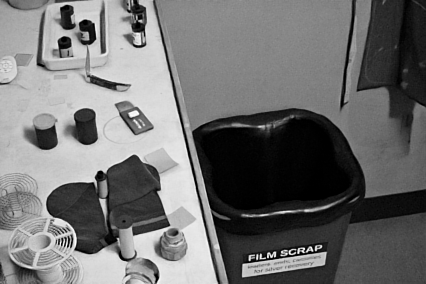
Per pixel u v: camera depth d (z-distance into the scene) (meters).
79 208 1.175
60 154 1.278
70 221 1.156
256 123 2.011
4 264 1.104
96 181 1.230
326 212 1.788
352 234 2.350
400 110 2.126
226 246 1.856
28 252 1.121
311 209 1.781
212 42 1.886
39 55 1.490
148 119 1.341
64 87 1.412
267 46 1.920
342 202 1.796
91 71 1.447
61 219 1.160
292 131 2.044
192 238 1.139
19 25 1.571
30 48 1.508
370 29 1.932
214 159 2.057
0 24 1.576
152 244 1.131
